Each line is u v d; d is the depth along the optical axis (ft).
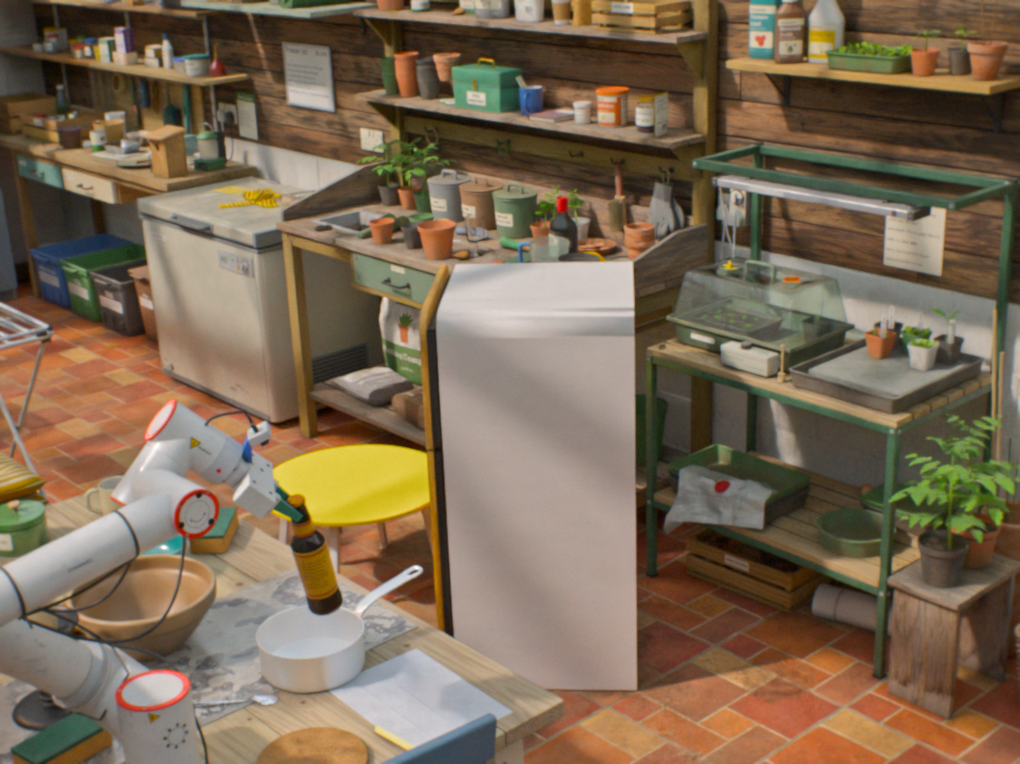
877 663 13.083
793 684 13.090
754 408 15.577
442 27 17.965
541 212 16.372
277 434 19.336
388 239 16.939
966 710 12.600
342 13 18.468
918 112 13.233
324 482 14.948
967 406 13.679
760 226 14.871
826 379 12.761
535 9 15.918
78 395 21.094
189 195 20.733
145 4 22.307
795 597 14.292
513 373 12.084
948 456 13.998
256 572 10.236
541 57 16.776
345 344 19.851
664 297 15.165
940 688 12.447
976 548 12.461
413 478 14.950
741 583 14.647
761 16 13.800
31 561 6.728
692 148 14.942
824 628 14.006
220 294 19.568
